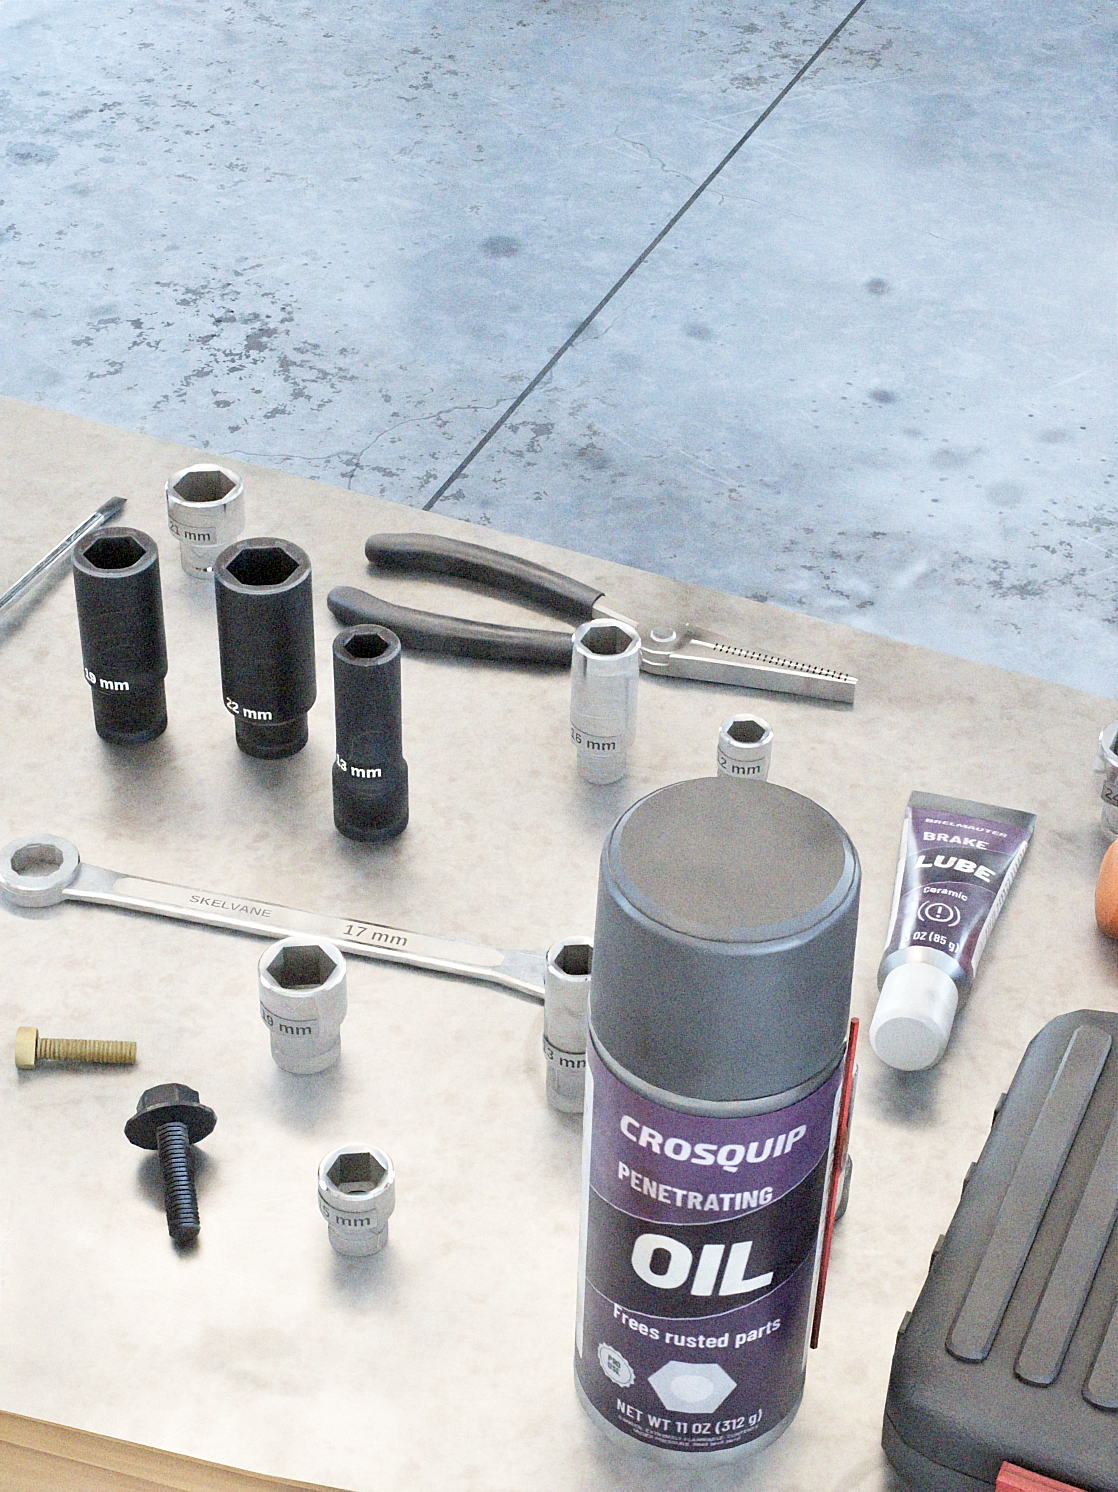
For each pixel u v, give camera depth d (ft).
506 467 10.277
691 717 3.308
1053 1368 2.356
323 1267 2.640
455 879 3.074
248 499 3.648
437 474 10.231
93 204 11.787
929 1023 2.773
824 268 11.489
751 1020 2.114
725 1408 2.420
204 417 10.501
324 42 13.068
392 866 3.089
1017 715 3.324
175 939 2.989
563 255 11.529
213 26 13.179
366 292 11.257
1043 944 3.012
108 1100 2.803
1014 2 13.581
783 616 3.470
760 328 11.100
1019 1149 2.565
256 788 3.189
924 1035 2.780
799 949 2.084
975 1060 2.873
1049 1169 2.533
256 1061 2.850
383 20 13.270
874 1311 2.612
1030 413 10.645
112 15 13.251
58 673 3.349
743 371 10.841
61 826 3.130
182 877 3.067
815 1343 2.530
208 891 3.024
